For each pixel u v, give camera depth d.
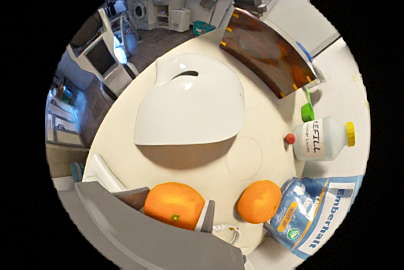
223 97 0.092
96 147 0.083
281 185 0.137
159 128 0.070
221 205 0.111
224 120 0.089
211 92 0.085
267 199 0.078
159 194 0.068
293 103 0.190
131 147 0.101
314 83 0.174
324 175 0.095
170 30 1.220
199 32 1.197
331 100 0.128
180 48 0.145
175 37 1.189
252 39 0.110
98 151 0.084
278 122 0.159
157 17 0.917
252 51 0.131
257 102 0.154
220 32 0.187
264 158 0.138
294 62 0.090
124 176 0.090
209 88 0.084
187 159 0.114
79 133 0.522
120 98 0.106
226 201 0.113
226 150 0.127
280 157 0.146
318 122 0.104
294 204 0.085
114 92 0.269
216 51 0.161
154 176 0.101
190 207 0.066
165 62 0.104
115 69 0.212
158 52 1.059
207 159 0.119
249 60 0.152
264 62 0.134
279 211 0.096
